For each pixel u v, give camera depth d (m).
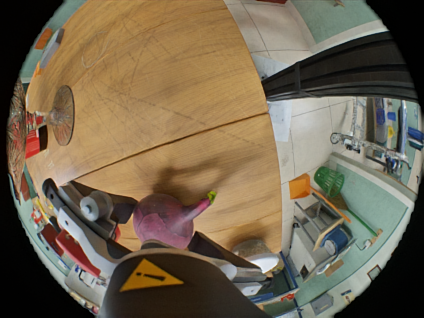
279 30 0.807
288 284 1.078
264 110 0.141
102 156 0.144
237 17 0.775
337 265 0.571
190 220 0.120
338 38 0.449
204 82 0.131
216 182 0.159
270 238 0.195
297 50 0.858
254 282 0.057
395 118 0.811
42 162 0.135
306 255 0.845
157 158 0.148
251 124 0.144
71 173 0.147
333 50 0.097
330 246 0.596
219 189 0.161
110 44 0.107
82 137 0.135
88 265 0.062
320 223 1.064
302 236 1.045
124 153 0.145
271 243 0.200
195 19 0.110
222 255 0.089
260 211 0.174
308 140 1.065
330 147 1.101
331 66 0.111
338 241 0.539
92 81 0.118
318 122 1.029
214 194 0.124
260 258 0.136
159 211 0.110
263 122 0.144
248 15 0.767
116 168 0.149
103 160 0.145
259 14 0.761
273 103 0.468
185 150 0.148
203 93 0.134
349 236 0.634
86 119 0.130
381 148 0.412
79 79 0.113
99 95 0.124
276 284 1.208
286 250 1.510
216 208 0.168
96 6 0.067
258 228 0.184
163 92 0.131
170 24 0.110
